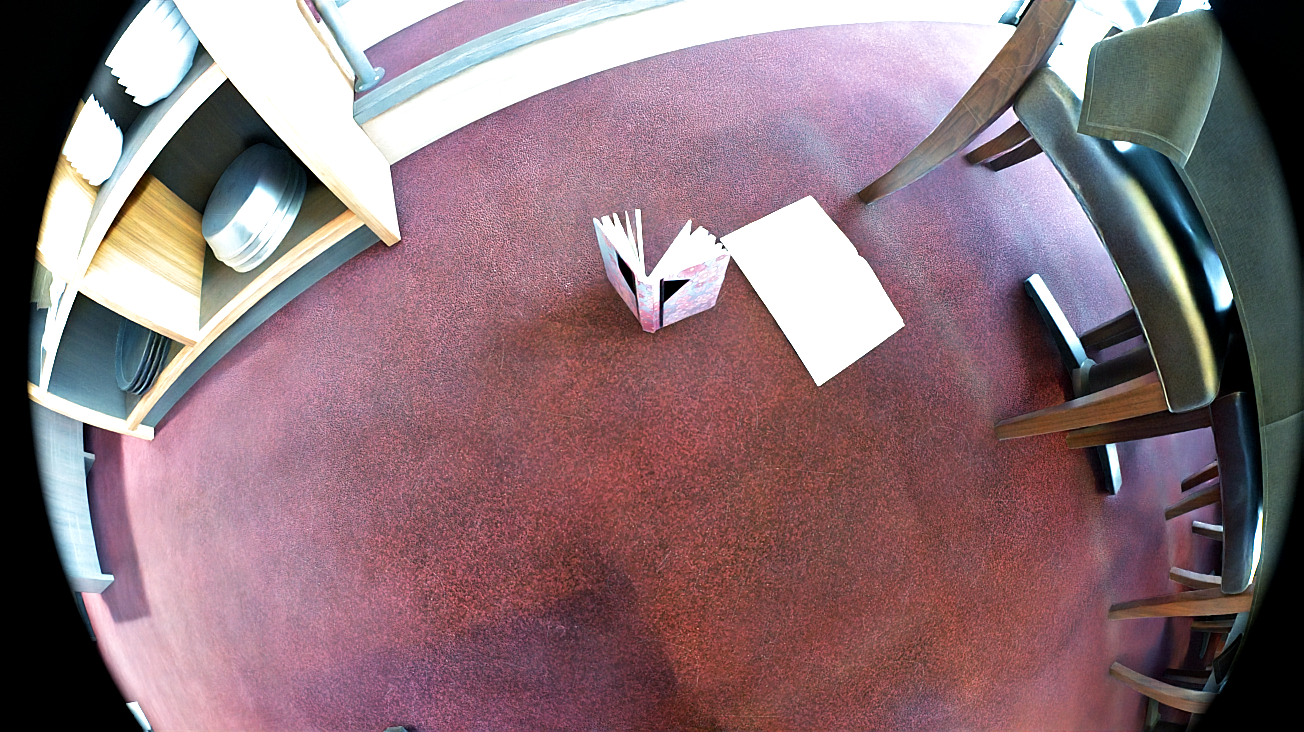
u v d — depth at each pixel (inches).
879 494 24.32
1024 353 27.14
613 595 22.51
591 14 26.72
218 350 24.42
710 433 25.21
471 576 22.41
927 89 34.88
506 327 26.66
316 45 18.16
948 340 27.19
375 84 24.61
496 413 25.18
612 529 23.58
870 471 24.71
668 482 24.39
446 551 22.74
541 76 30.90
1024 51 11.74
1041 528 23.38
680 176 30.03
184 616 17.54
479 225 28.69
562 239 28.42
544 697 20.43
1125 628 19.70
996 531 23.48
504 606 22.01
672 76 33.20
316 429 24.30
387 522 22.96
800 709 20.45
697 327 26.93
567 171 30.02
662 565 23.08
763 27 35.11
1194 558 20.44
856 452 25.02
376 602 21.37
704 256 20.82
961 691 20.12
